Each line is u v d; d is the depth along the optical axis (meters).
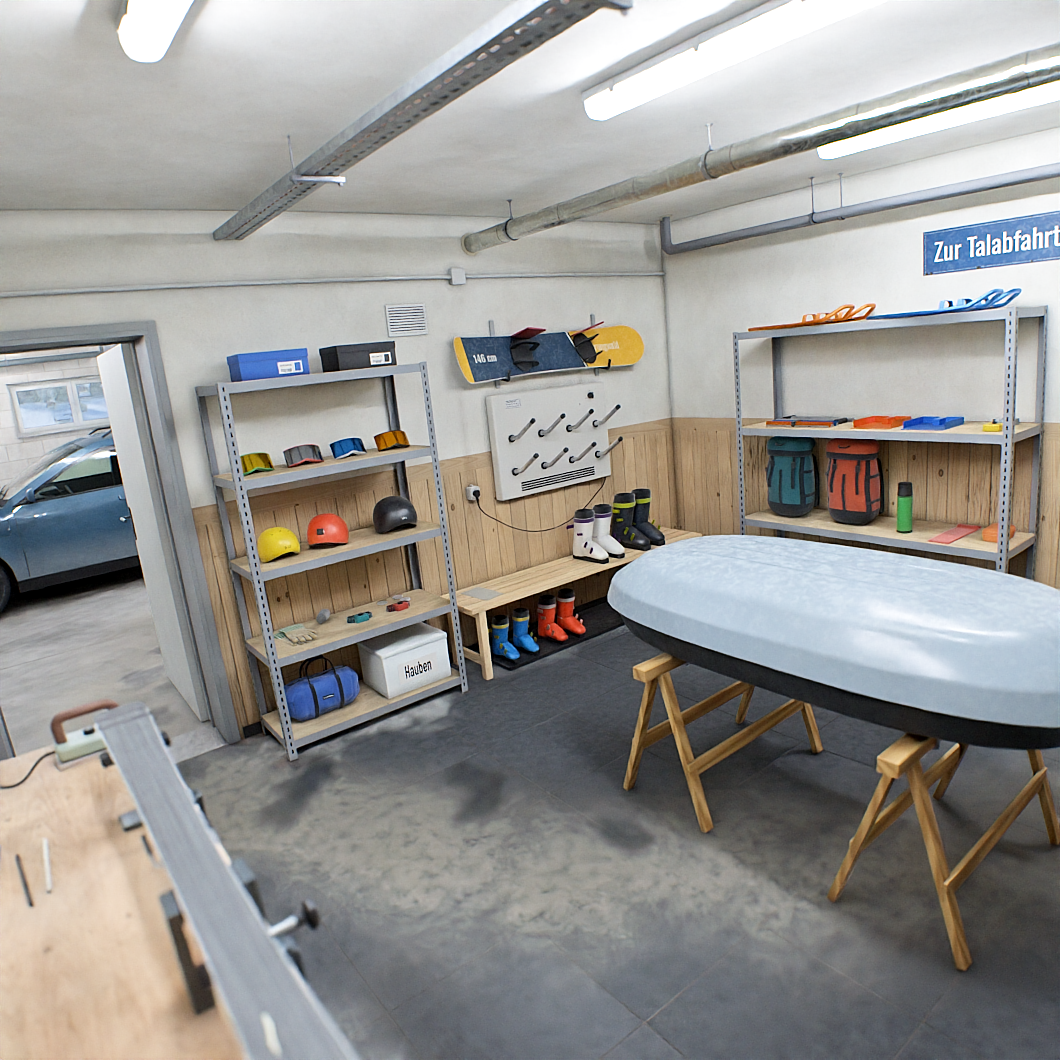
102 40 1.559
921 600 2.001
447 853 2.635
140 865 1.285
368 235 3.730
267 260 3.440
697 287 4.847
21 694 4.476
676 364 5.137
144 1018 0.951
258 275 3.424
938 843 1.897
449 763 3.249
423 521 3.915
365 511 3.917
